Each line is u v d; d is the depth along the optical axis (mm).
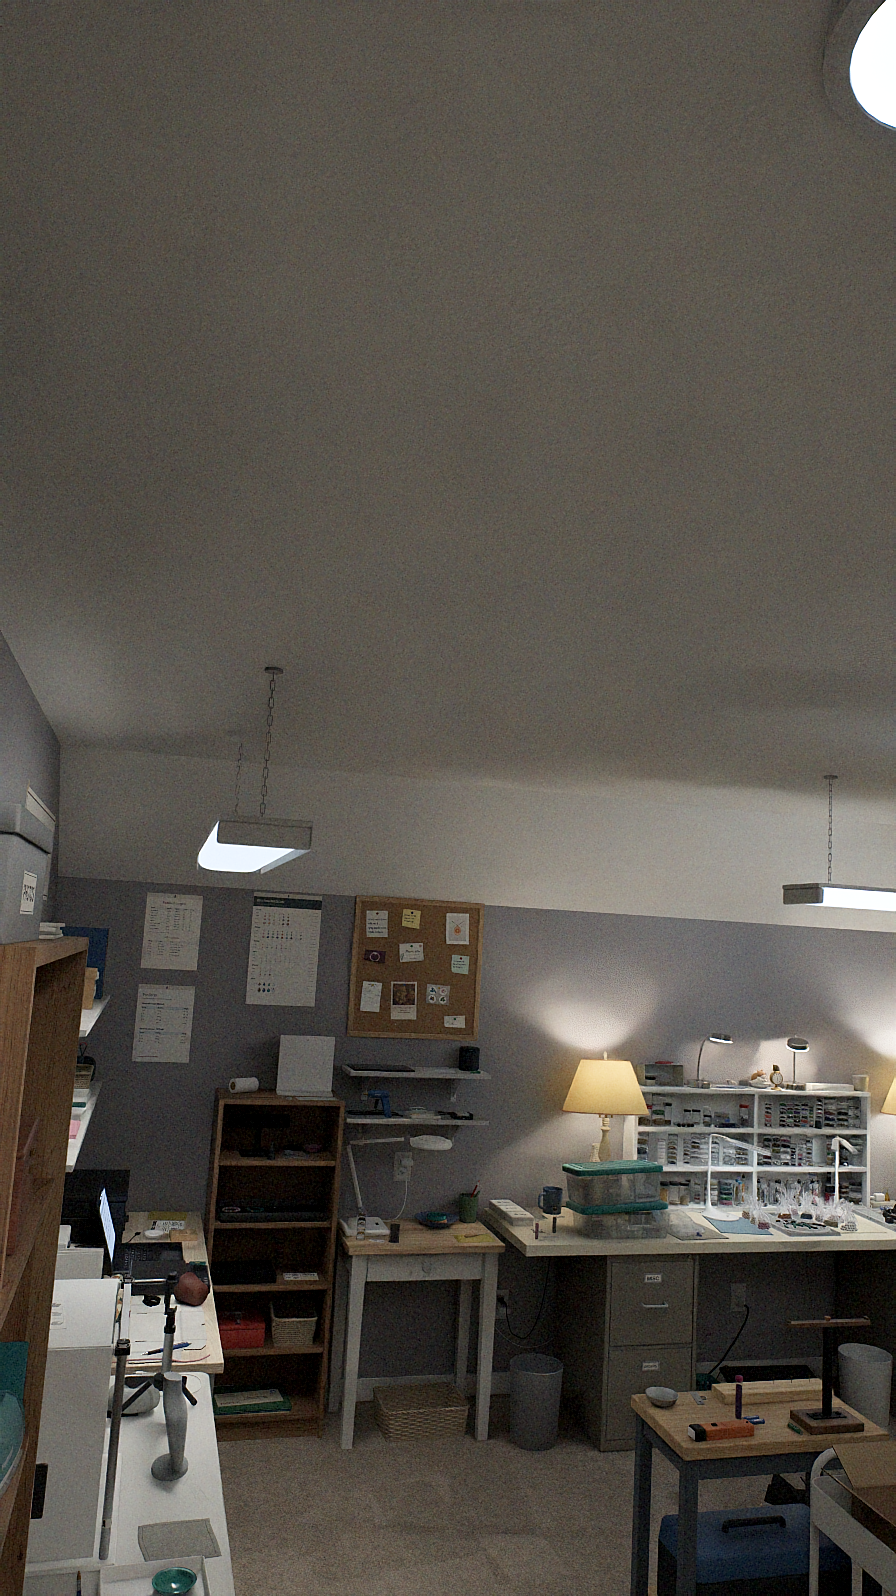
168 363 1198
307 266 1009
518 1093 4605
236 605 2078
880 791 3845
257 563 1833
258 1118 4122
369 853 4384
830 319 1045
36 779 3246
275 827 2413
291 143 853
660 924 4866
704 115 800
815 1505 2279
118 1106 4183
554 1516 3504
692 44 738
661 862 4658
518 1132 4585
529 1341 4495
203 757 3961
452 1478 3714
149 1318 2997
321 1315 4091
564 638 2172
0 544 1813
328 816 4233
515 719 2978
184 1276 3143
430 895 4580
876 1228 4505
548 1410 3972
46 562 1891
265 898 4417
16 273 1046
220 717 3191
